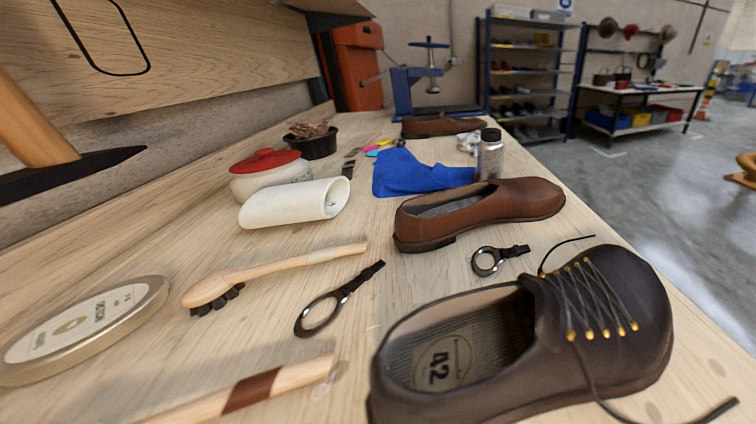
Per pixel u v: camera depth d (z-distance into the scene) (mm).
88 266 232
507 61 2093
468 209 289
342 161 494
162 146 349
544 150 2096
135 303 193
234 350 178
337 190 360
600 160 1920
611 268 224
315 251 246
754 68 7932
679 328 202
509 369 133
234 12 448
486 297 189
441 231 274
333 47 854
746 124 3245
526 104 2295
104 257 244
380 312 207
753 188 1530
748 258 988
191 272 239
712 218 1238
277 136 536
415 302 216
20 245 197
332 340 186
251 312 204
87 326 176
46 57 220
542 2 2031
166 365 168
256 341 184
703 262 961
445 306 177
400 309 210
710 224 1191
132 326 186
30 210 231
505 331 181
